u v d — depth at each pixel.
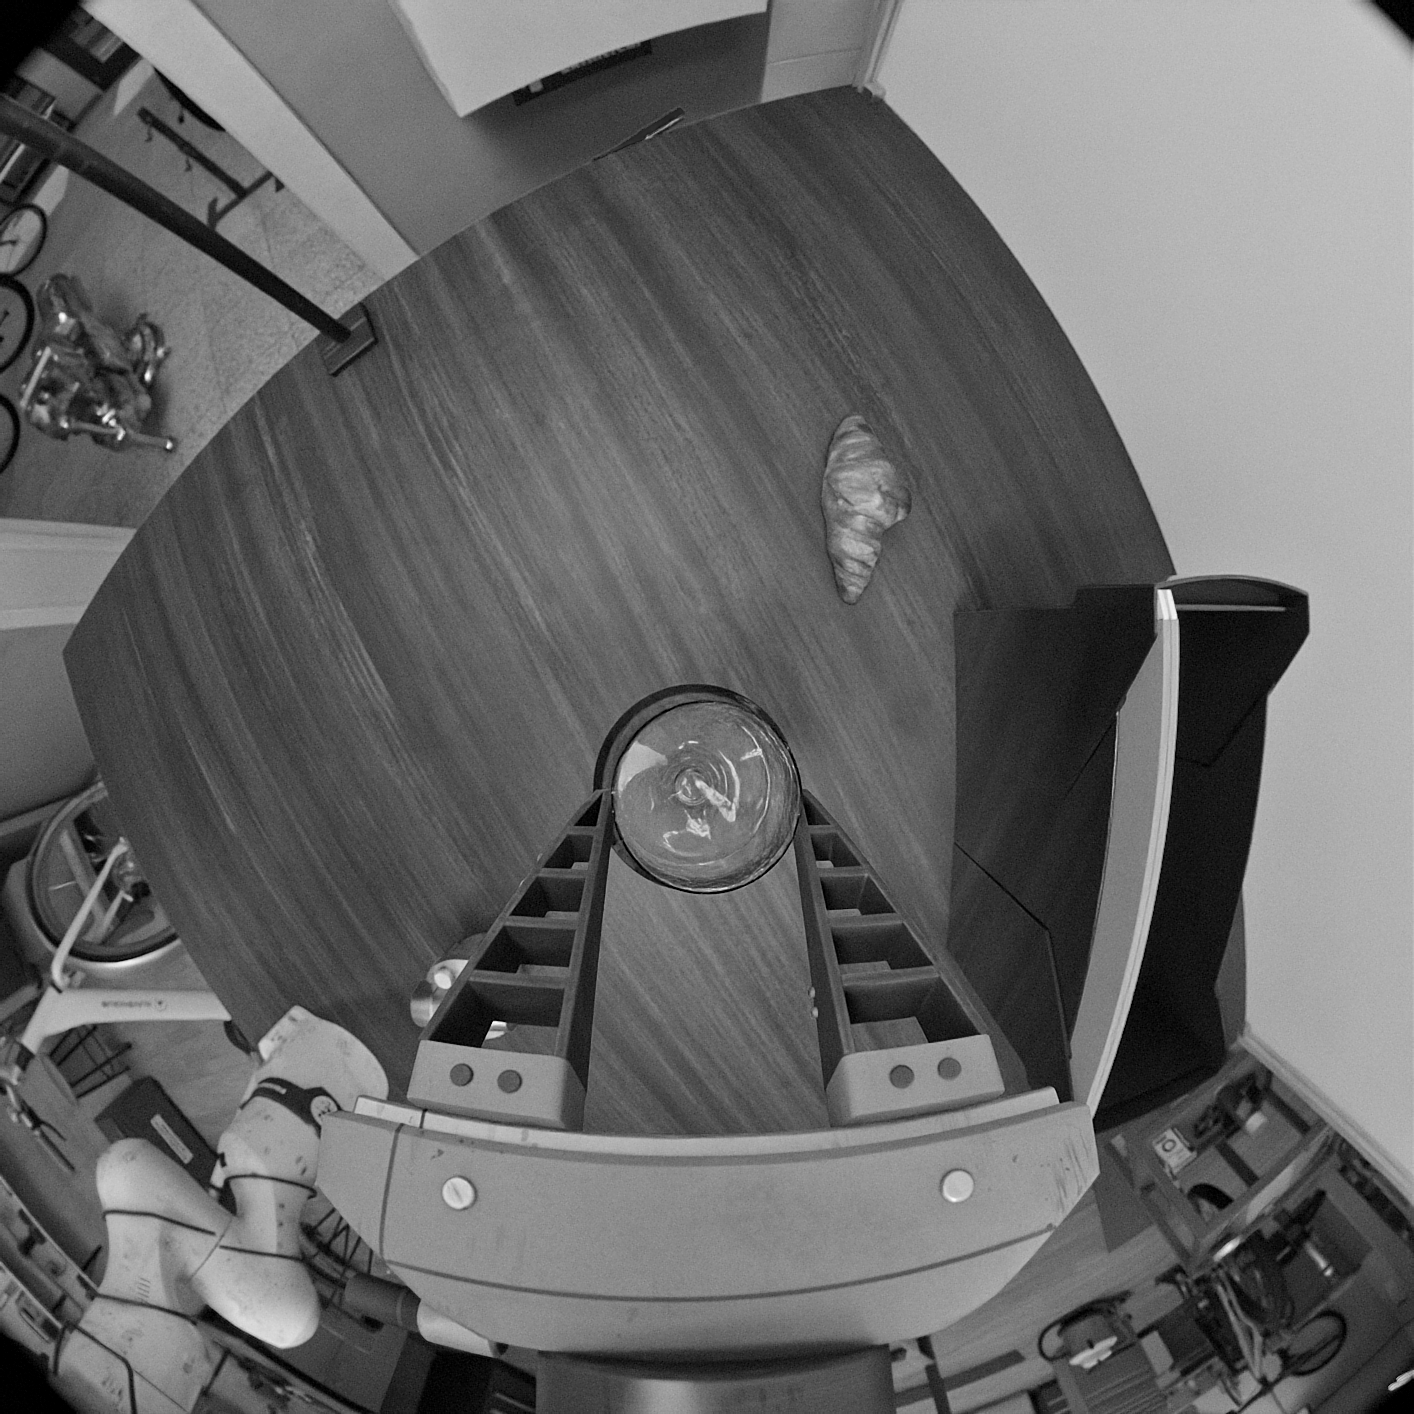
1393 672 0.242
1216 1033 0.290
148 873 0.503
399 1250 0.054
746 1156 0.075
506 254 0.423
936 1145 0.074
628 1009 0.531
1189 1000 0.329
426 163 0.470
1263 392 0.268
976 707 0.450
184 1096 1.455
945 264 0.434
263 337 1.075
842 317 0.443
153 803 0.489
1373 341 0.147
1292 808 0.415
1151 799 0.245
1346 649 0.290
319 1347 1.028
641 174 0.413
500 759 0.492
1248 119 0.117
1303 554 0.304
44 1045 1.034
